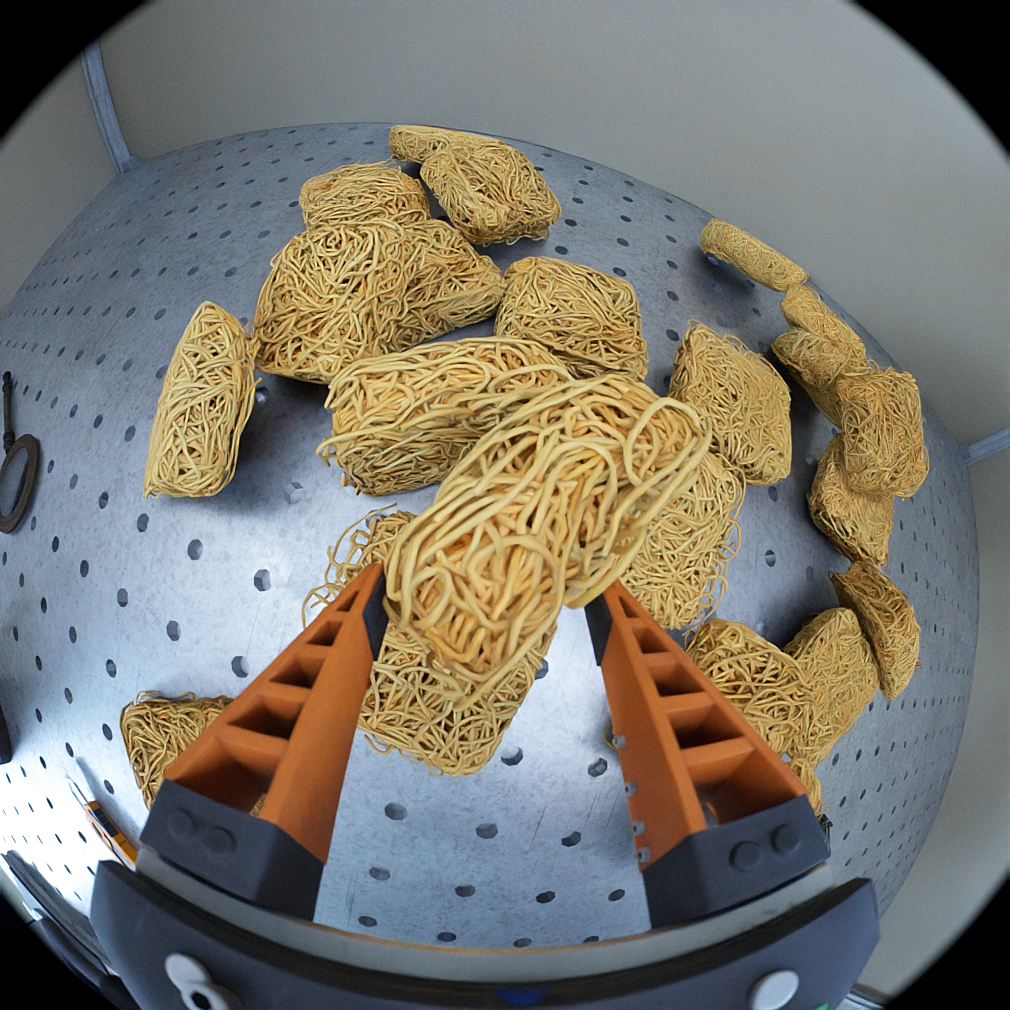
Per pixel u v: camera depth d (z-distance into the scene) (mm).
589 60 202
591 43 177
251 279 234
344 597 79
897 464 188
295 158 285
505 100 280
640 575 184
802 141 190
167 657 168
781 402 231
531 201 237
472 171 208
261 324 177
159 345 210
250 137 298
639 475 92
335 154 291
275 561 194
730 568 236
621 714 66
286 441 211
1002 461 299
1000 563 289
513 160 226
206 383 139
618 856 179
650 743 51
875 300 327
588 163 342
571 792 188
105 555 171
